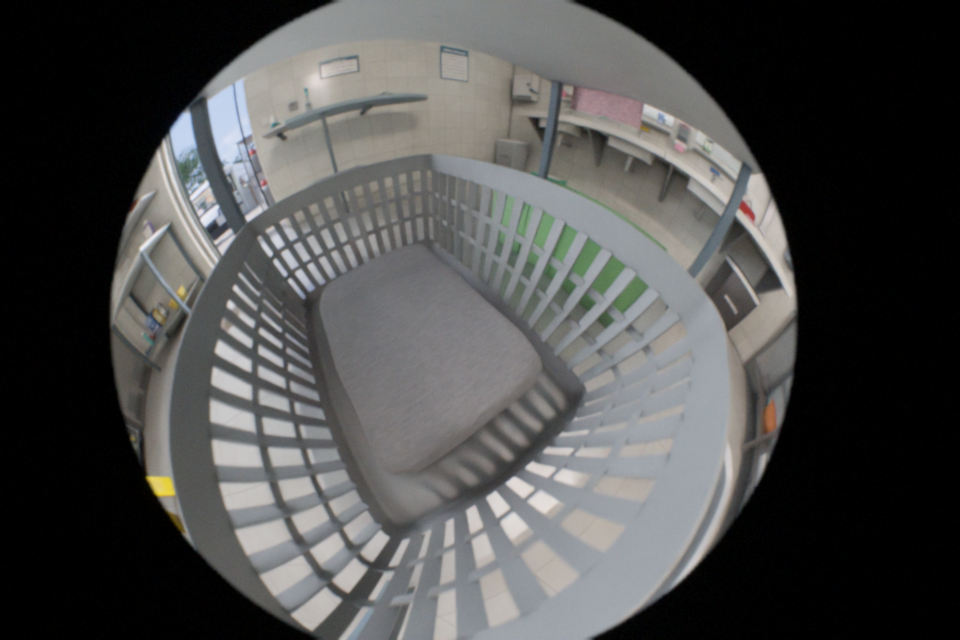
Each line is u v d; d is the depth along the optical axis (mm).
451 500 196
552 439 210
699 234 608
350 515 124
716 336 57
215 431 52
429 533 165
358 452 231
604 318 351
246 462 298
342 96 656
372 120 985
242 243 168
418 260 336
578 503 75
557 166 1530
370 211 350
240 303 144
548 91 887
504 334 244
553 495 104
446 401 193
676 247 886
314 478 126
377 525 141
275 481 80
